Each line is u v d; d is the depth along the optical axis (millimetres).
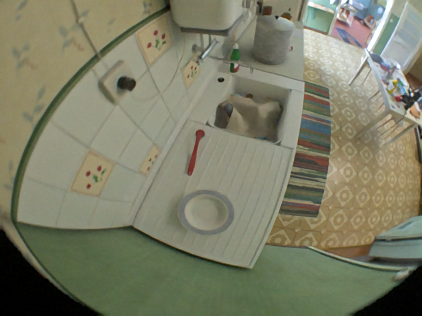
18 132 120
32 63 131
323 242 997
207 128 852
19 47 88
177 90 706
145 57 443
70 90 241
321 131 1757
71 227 217
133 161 527
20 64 104
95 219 329
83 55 247
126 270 186
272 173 710
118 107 403
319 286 212
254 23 1565
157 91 566
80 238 207
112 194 425
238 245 507
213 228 538
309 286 230
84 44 237
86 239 224
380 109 1947
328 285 200
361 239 896
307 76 2304
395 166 1366
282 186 666
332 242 974
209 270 366
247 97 1128
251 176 705
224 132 839
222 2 369
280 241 1077
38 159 166
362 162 1485
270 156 760
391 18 1889
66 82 226
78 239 195
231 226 567
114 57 331
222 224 548
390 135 1660
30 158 145
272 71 1096
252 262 444
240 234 542
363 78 2365
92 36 248
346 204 1219
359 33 3743
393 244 486
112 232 379
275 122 1049
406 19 1548
